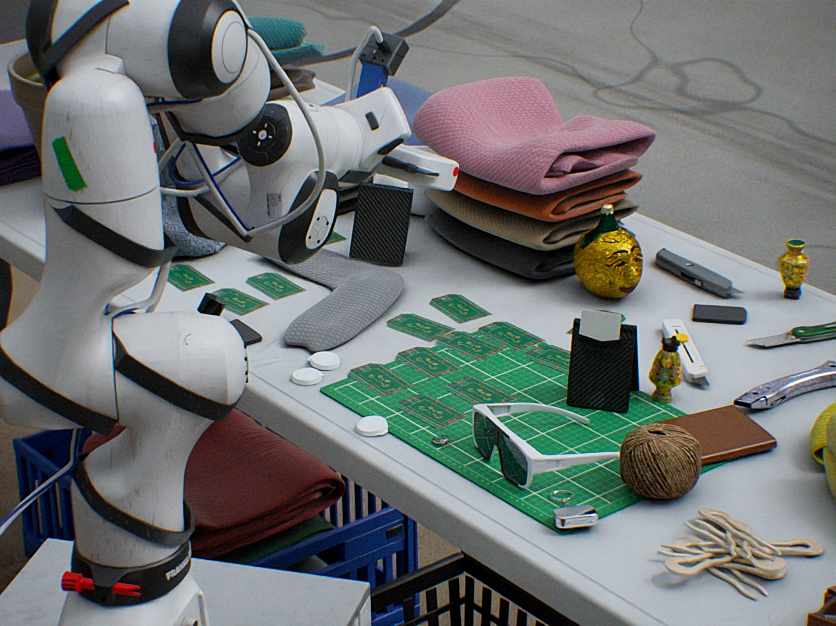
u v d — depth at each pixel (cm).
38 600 235.1
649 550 229.2
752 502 238.0
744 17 644.3
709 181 524.7
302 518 346.8
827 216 503.3
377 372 268.0
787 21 640.0
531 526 234.2
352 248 297.7
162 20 199.2
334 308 281.2
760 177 526.4
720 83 590.3
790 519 234.5
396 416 257.3
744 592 220.8
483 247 297.8
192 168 236.0
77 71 200.4
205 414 208.9
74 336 203.5
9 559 371.0
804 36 626.7
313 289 291.9
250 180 234.2
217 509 340.7
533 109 305.0
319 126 234.4
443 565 329.7
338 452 253.0
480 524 234.7
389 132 241.7
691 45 621.0
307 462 349.2
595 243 283.5
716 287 287.0
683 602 219.9
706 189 520.0
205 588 236.8
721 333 277.1
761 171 530.1
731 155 540.4
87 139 196.7
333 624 229.8
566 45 623.0
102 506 211.4
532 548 230.0
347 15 653.3
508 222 293.8
